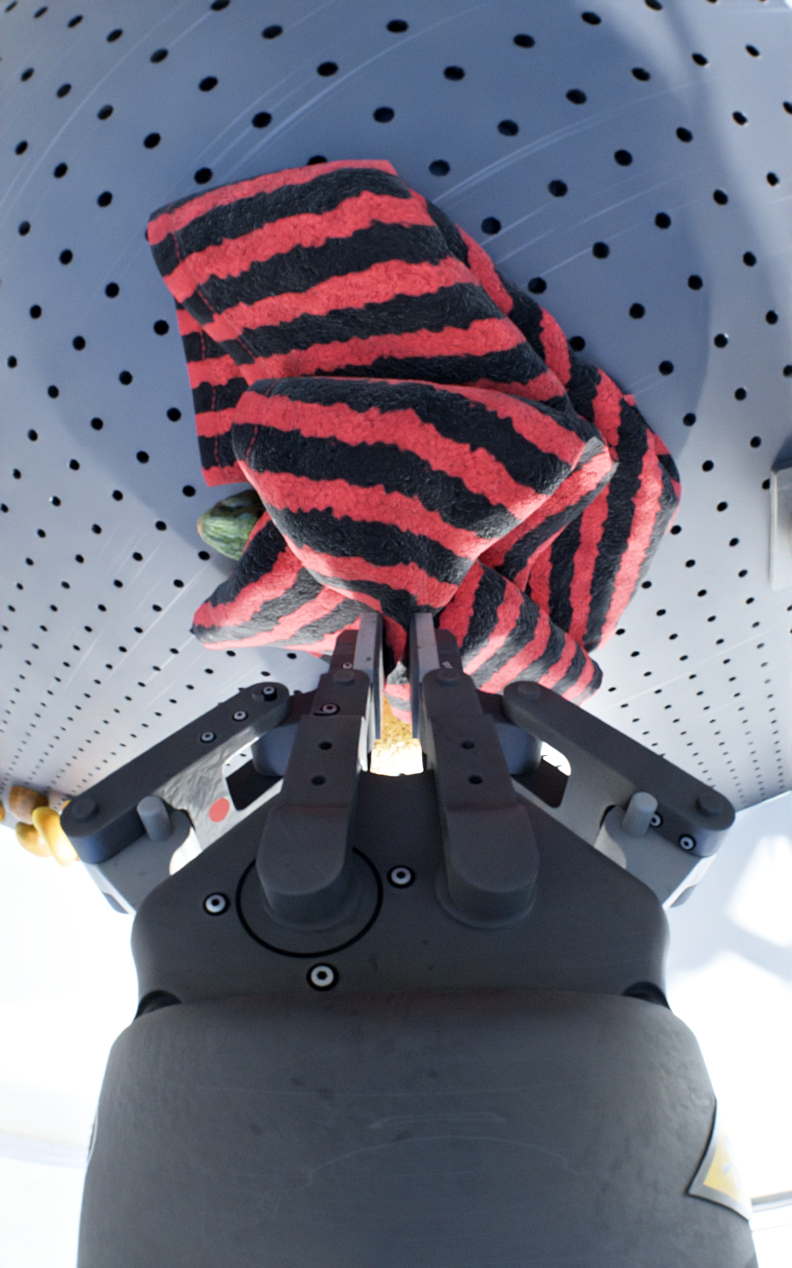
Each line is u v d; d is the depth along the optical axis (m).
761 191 0.078
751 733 0.363
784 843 0.472
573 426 0.123
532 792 0.113
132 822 0.077
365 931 0.062
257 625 0.176
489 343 0.113
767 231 0.090
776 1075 0.334
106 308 0.113
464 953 0.059
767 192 0.078
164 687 0.290
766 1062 0.352
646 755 0.094
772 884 0.460
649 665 0.284
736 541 0.207
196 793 0.090
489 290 0.115
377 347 0.117
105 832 0.072
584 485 0.148
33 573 0.205
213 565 0.214
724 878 0.504
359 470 0.120
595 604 0.208
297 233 0.086
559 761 0.381
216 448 0.155
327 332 0.113
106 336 0.122
